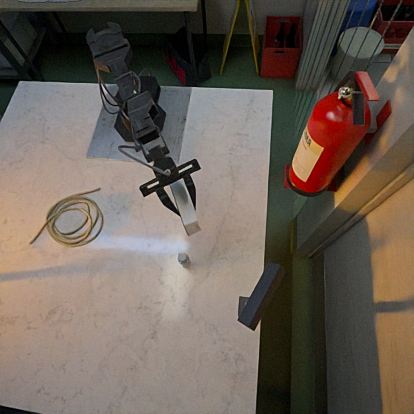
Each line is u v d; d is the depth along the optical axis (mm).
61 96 1315
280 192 1863
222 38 2342
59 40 2565
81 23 2385
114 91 1285
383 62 2187
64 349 909
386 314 841
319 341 1422
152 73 2352
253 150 1120
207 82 2265
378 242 927
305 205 1497
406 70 640
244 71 2274
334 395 1173
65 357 900
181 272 968
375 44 1987
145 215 1057
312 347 1518
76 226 1065
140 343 896
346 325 1119
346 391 1063
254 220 1014
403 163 733
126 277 978
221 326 894
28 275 1011
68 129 1240
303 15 2064
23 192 1140
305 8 2005
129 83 723
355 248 1100
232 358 859
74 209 1084
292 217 1794
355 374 1003
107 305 948
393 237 841
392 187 825
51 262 1021
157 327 910
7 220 1100
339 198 999
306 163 878
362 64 1941
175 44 2293
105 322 929
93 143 1188
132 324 919
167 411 823
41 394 867
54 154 1196
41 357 906
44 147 1215
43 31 2364
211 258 977
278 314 1593
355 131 709
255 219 1015
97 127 1218
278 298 1624
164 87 1268
